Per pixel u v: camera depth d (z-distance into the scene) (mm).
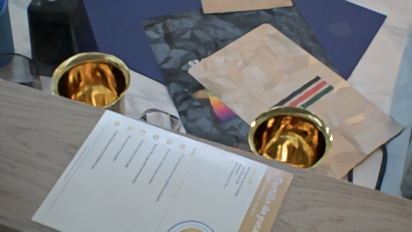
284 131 781
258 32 988
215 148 687
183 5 1028
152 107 901
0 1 910
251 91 914
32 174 665
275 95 910
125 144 688
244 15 1014
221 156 680
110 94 848
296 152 802
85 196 648
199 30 992
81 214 635
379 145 855
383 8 1035
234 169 670
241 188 656
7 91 735
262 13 1017
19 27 996
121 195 649
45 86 922
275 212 639
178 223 630
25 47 970
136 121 708
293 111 759
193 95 910
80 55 807
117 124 705
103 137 694
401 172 839
